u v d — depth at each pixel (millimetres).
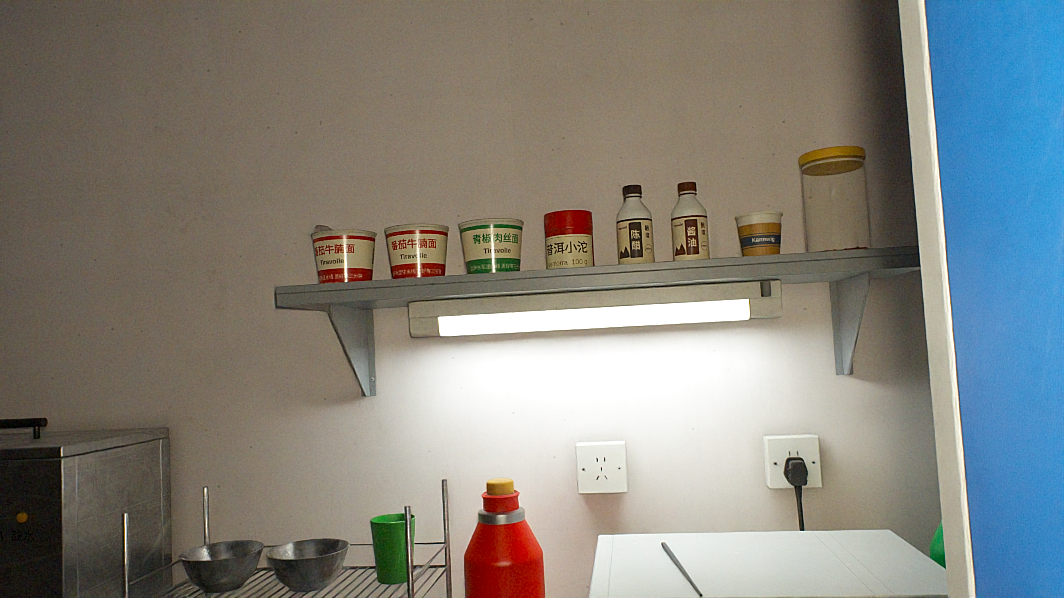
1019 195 193
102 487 1263
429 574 1385
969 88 217
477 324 1261
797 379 1321
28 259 1525
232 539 1437
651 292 1223
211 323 1467
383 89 1449
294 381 1439
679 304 1220
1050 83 176
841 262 1129
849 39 1342
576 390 1369
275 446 1436
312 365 1436
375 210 1437
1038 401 190
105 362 1491
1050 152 178
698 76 1373
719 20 1374
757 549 1130
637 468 1348
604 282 1173
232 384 1454
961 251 228
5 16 1563
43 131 1537
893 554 1069
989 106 206
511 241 1267
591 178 1388
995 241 207
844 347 1294
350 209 1444
